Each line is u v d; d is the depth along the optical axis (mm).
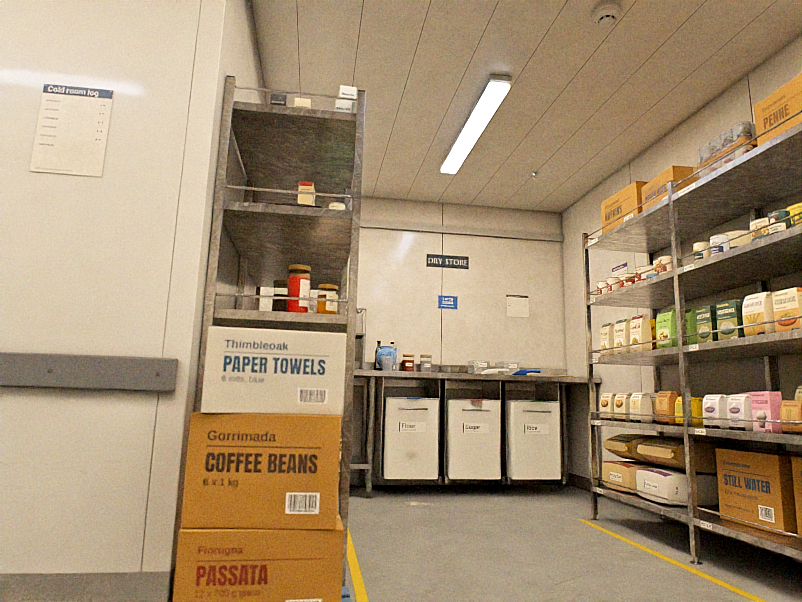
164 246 1681
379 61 2908
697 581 2173
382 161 4141
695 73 2931
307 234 2154
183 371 1626
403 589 2016
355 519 3168
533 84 3082
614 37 2662
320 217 1946
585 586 2092
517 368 4794
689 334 2555
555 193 4683
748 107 2907
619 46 2729
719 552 2613
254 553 1328
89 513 1518
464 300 4848
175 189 1717
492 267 4947
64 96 1708
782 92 2214
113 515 1527
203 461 1358
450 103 3312
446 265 4875
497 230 4976
